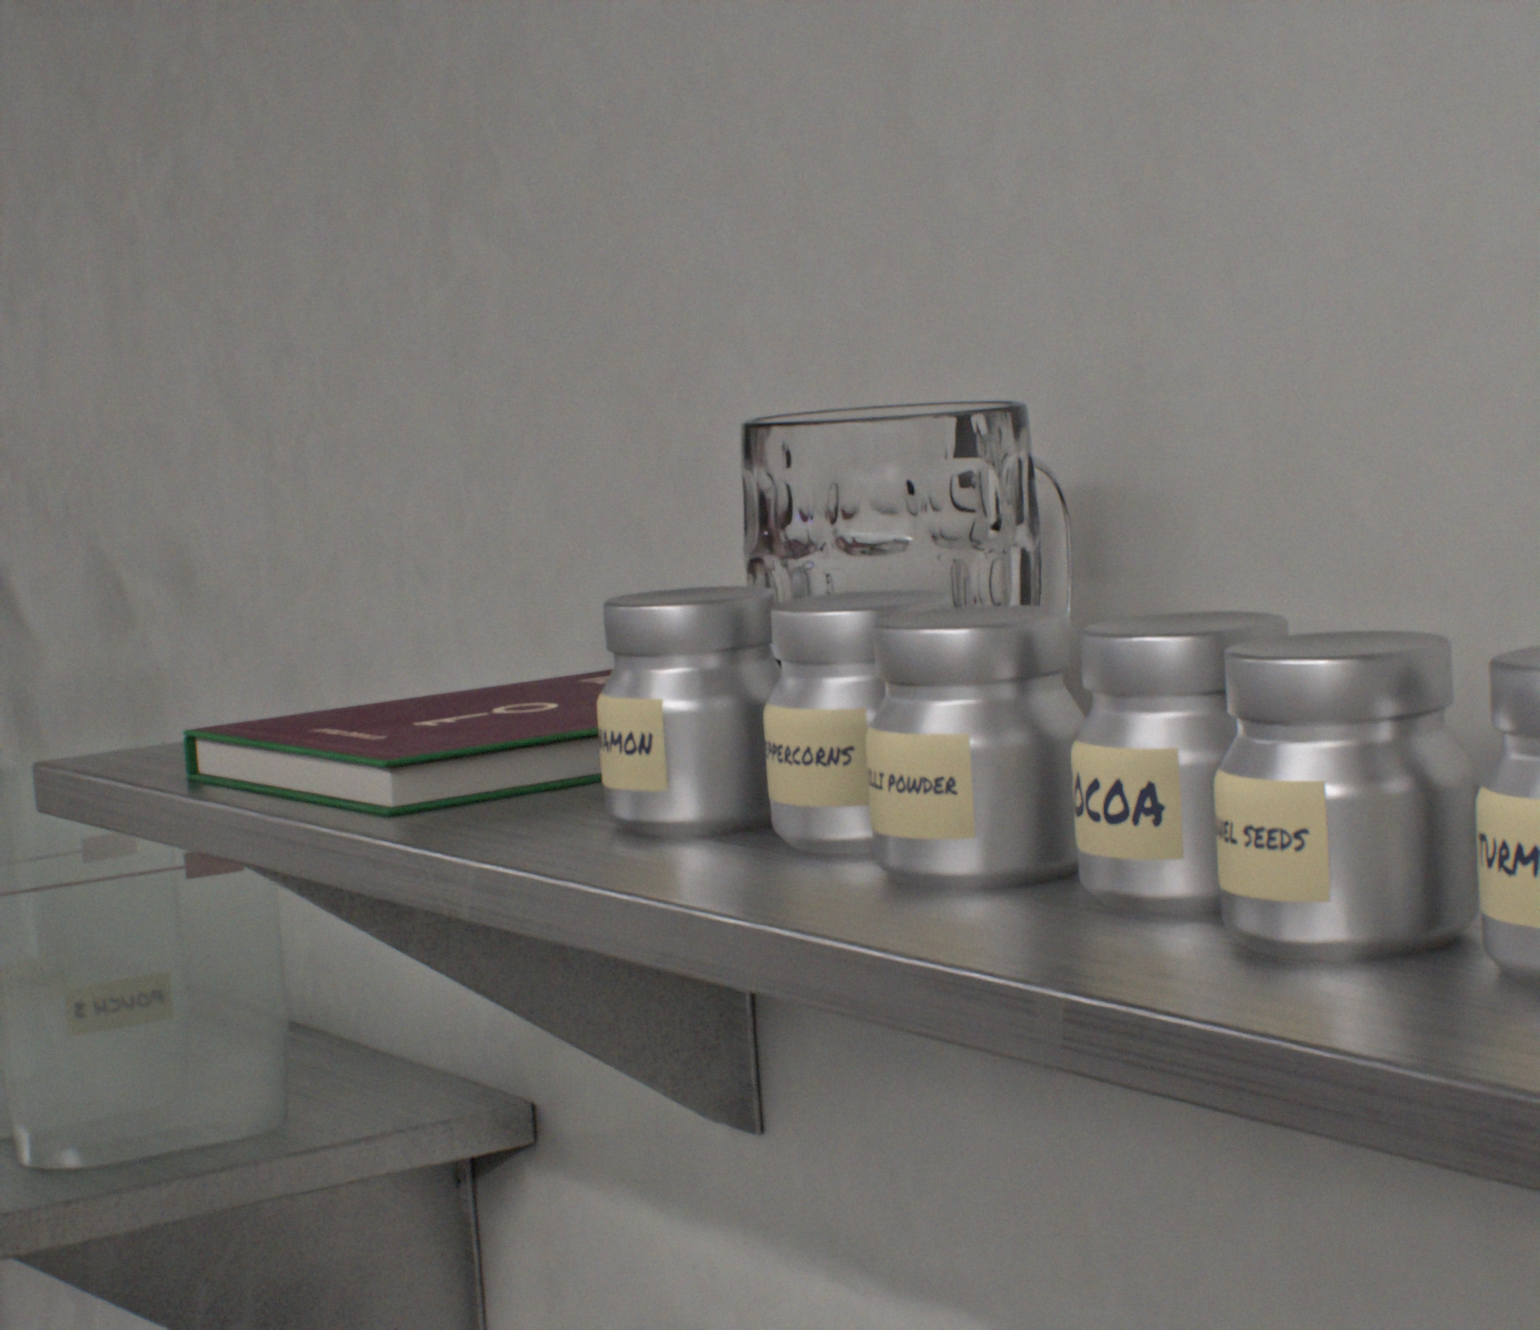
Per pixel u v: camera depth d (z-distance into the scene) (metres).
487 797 1.115
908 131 1.214
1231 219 1.075
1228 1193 1.137
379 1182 1.591
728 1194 1.412
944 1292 1.287
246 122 1.674
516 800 1.112
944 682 0.890
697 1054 1.374
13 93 1.927
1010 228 1.171
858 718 0.954
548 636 1.482
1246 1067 0.714
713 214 1.329
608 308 1.405
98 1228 1.433
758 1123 1.380
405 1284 1.602
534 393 1.466
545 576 1.478
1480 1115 0.657
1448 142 0.992
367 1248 1.590
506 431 1.491
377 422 1.595
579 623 1.458
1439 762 0.775
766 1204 1.388
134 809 1.215
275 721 1.219
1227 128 1.072
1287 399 1.064
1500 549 0.995
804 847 0.973
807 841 0.967
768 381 1.311
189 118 1.730
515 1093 1.562
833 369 1.273
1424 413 1.014
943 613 0.931
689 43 1.328
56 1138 1.536
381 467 1.597
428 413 1.551
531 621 1.493
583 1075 1.505
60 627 1.969
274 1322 1.566
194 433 1.774
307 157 1.622
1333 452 1.049
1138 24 1.101
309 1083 1.612
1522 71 0.964
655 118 1.356
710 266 1.335
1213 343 1.090
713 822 1.012
